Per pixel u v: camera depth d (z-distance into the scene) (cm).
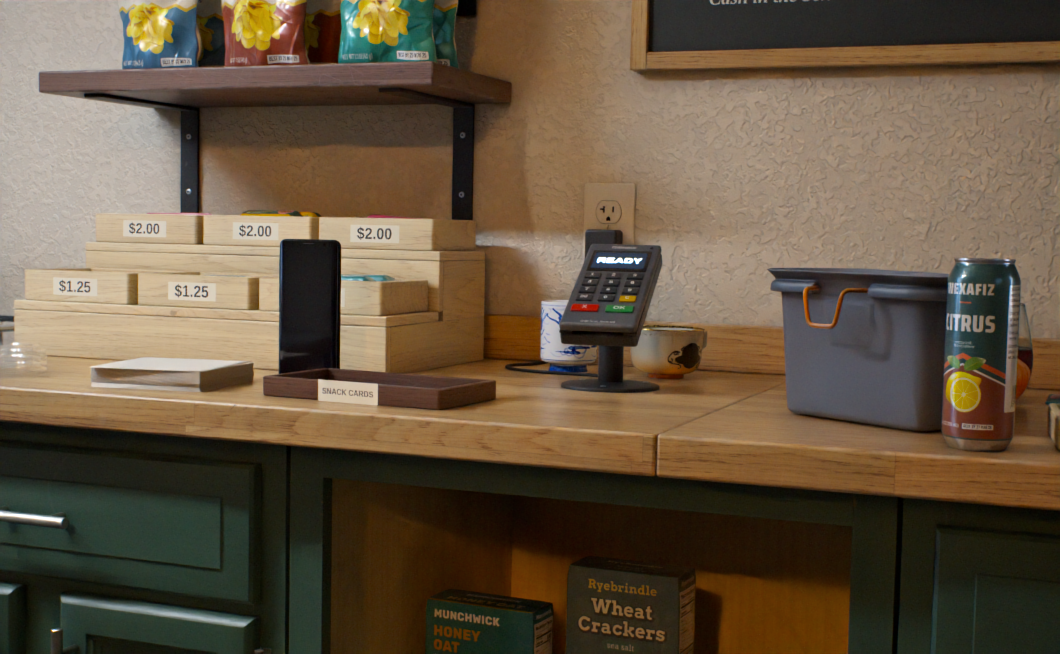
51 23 222.7
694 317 188.0
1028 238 172.4
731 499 129.7
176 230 196.3
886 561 124.9
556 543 196.2
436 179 200.4
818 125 180.7
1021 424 137.9
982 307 118.0
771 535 185.2
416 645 172.3
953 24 172.5
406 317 173.6
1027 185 172.1
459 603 166.4
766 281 184.3
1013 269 118.7
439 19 185.2
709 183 186.2
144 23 191.9
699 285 187.5
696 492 130.9
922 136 176.1
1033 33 169.3
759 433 127.7
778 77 182.2
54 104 223.4
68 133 222.8
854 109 178.9
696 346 173.4
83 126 221.7
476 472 138.8
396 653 167.5
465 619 166.1
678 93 187.0
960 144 174.6
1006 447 120.5
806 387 139.9
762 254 184.2
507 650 164.0
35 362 178.5
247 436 141.2
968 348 118.7
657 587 160.0
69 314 185.6
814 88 180.6
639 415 138.6
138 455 151.5
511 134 195.9
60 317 186.2
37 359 182.5
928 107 175.7
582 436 128.4
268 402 142.7
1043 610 118.5
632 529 192.0
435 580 176.4
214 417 142.4
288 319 160.9
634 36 186.2
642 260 165.6
